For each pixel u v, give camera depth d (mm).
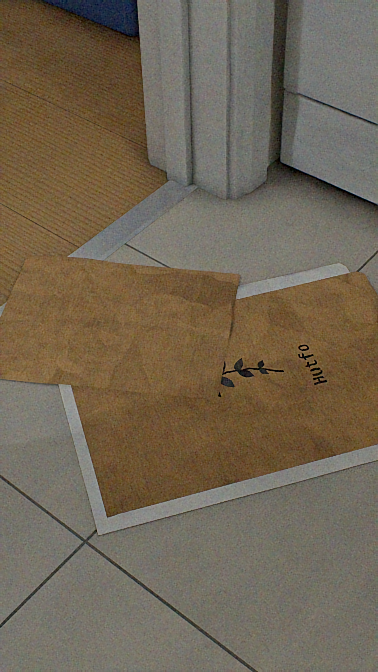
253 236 1030
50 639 706
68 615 719
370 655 690
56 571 746
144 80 1046
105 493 794
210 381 877
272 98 1054
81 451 827
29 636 708
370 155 1000
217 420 846
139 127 1187
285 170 1114
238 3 899
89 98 1239
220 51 942
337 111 996
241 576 738
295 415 848
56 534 770
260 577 737
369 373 881
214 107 997
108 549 759
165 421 847
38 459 824
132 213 1060
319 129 1027
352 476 802
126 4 1304
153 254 1014
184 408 857
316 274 981
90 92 1249
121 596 729
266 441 828
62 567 748
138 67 1291
